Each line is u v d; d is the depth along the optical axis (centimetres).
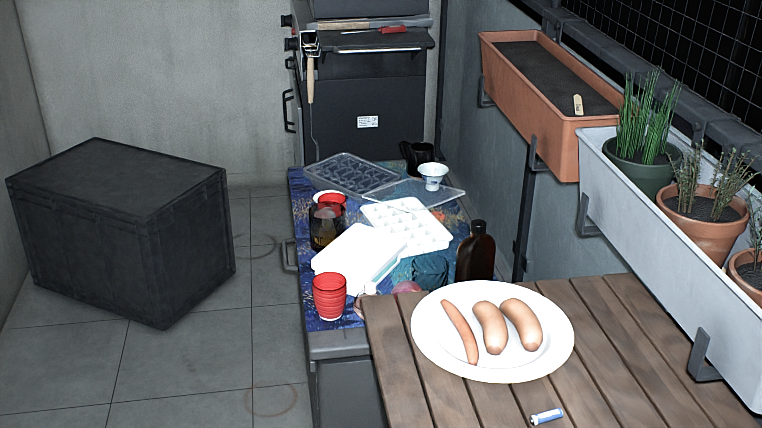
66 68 289.7
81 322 242.5
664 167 119.2
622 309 129.4
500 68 173.8
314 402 172.6
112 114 301.5
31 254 253.8
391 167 217.6
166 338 235.5
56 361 225.7
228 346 232.2
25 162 273.5
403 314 128.1
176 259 235.7
